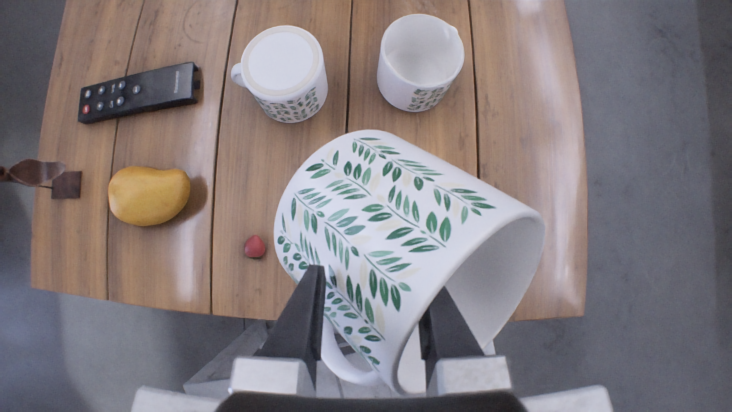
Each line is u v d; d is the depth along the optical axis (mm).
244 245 453
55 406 1136
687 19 1293
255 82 378
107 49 468
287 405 64
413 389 146
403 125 466
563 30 481
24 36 1237
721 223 1232
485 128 468
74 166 456
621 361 1188
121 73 466
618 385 1181
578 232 461
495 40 477
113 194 395
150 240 451
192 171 458
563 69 477
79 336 1160
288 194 164
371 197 139
